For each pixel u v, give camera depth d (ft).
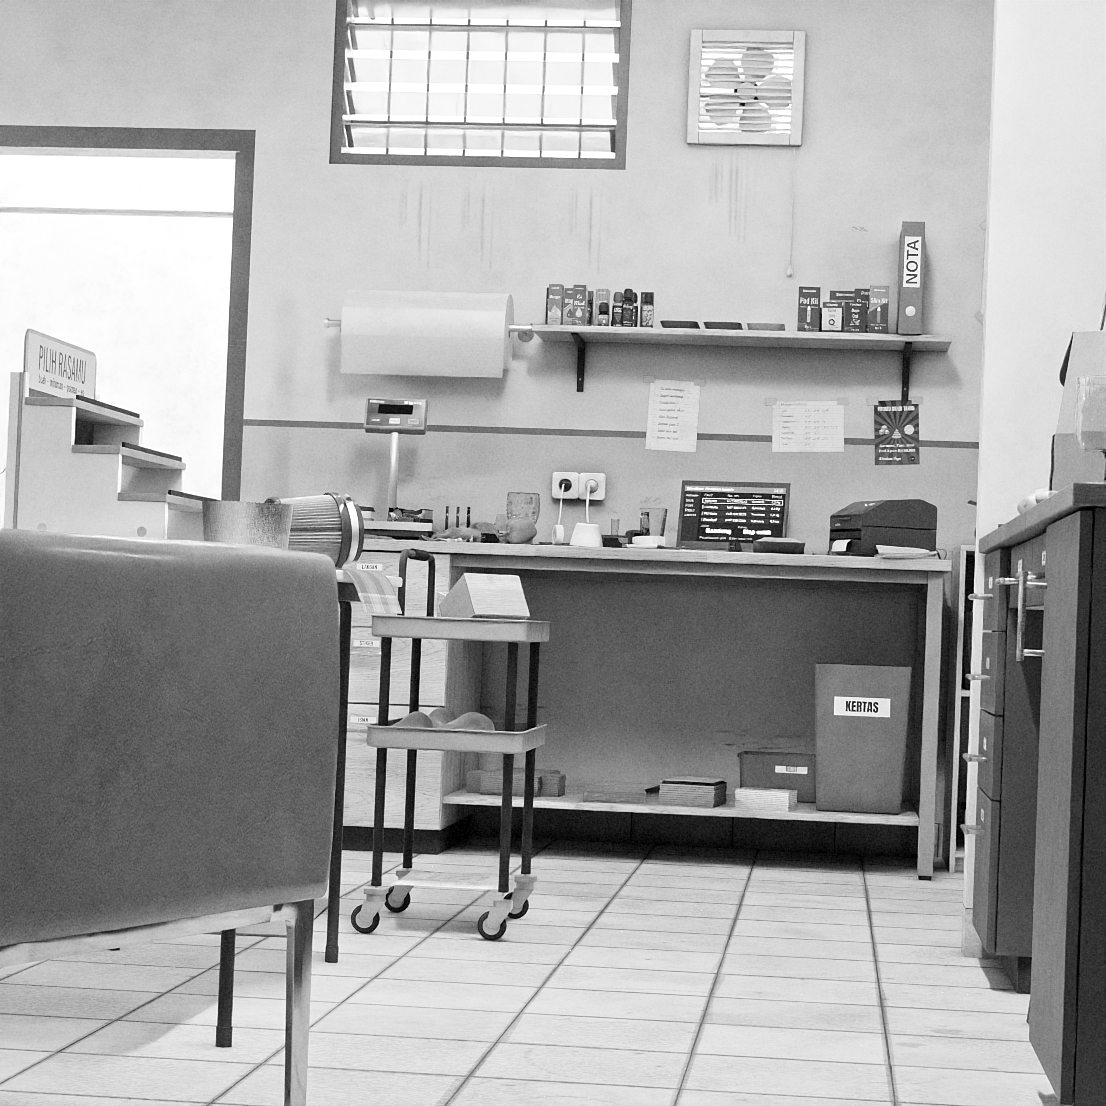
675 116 24.766
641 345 24.735
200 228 32.316
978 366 24.377
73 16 25.455
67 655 8.783
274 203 25.174
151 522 12.522
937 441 24.398
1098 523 10.397
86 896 8.916
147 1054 12.033
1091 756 10.372
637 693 24.639
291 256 25.139
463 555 22.537
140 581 9.164
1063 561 11.078
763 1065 12.398
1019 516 13.264
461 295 24.255
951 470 24.375
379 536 22.785
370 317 24.169
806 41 24.649
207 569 9.547
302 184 25.149
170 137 25.309
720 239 24.683
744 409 24.608
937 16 24.519
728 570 22.278
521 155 31.896
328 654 10.331
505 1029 13.175
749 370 24.614
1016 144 16.984
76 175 32.514
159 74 25.341
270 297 25.150
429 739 16.764
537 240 24.877
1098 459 12.396
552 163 24.897
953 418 24.388
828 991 15.019
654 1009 14.054
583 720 24.688
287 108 25.188
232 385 25.165
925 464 24.404
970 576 24.297
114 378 32.380
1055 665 11.282
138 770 9.165
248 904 9.873
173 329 32.315
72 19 25.455
